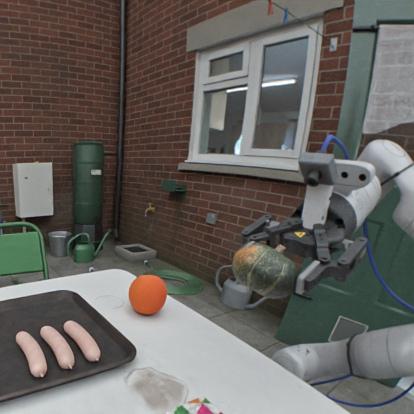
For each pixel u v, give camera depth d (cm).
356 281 119.2
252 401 32.3
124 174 334.1
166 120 247.2
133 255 297.6
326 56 110.2
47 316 52.5
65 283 67.3
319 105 125.2
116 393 35.1
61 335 46.8
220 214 220.9
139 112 278.6
